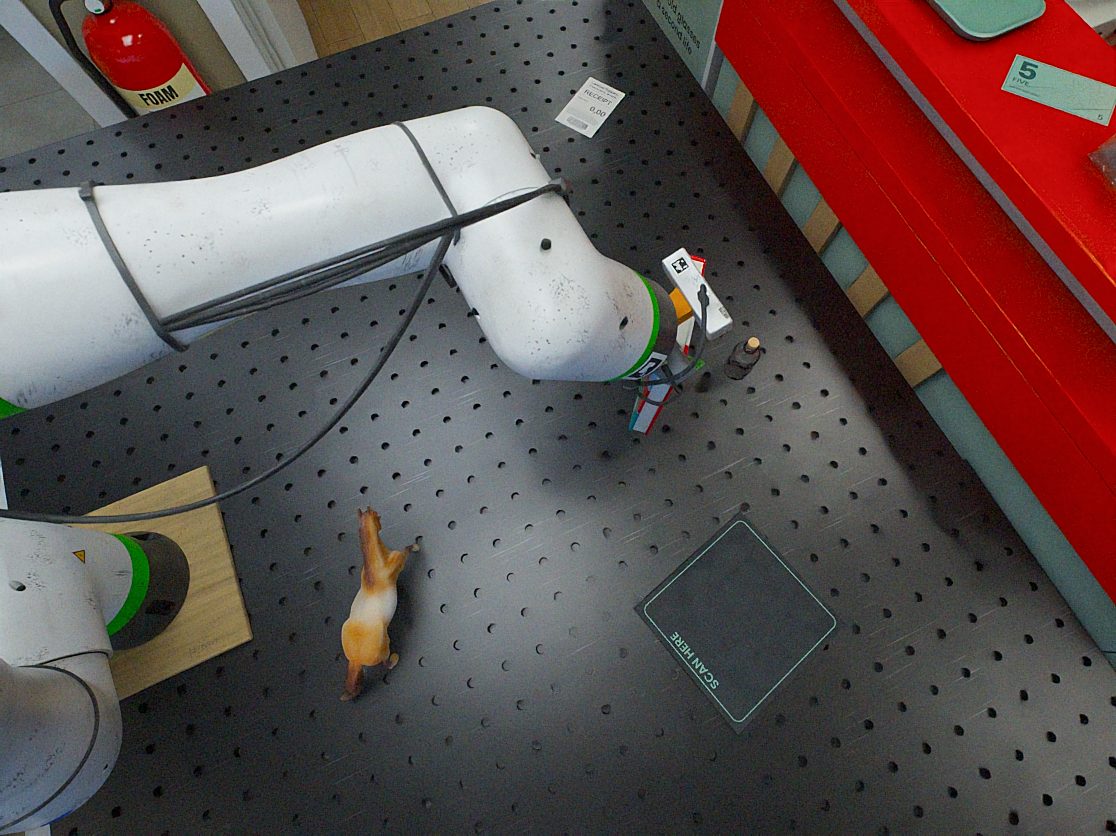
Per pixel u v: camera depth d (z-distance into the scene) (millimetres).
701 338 506
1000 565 823
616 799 736
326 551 839
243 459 885
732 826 726
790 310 957
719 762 748
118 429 903
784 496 858
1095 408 789
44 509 864
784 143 1144
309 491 868
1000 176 712
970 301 881
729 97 1291
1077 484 835
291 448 890
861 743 754
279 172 388
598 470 873
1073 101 722
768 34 1071
